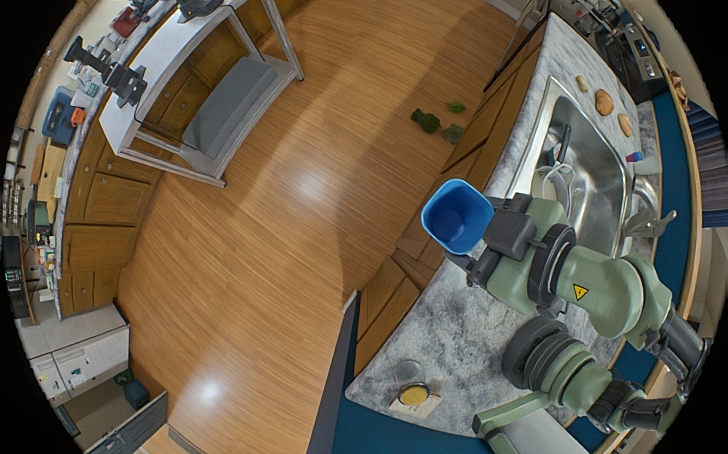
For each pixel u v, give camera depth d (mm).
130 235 1127
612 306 77
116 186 848
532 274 135
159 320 1281
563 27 416
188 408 1250
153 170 1134
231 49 1119
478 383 381
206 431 1240
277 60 1190
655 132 301
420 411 361
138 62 466
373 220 1307
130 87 405
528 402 238
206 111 1077
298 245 1303
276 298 1293
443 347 385
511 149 398
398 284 624
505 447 167
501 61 1059
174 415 1240
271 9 667
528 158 394
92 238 732
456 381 382
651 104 299
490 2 1350
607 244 414
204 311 1287
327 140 1322
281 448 1245
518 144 397
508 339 385
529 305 151
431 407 361
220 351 1278
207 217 1308
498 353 384
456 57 1345
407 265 746
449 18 1361
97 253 804
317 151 1320
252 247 1302
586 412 143
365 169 1316
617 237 386
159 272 1295
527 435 269
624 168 395
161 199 1313
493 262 172
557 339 299
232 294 1292
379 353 400
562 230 127
